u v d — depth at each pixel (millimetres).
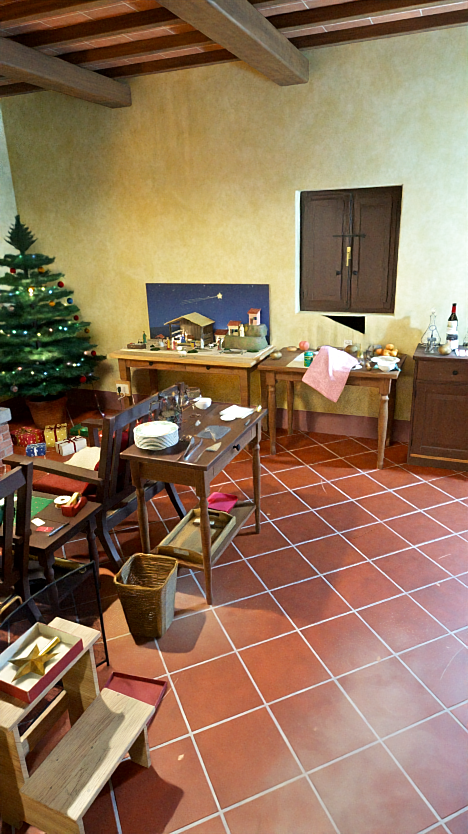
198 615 2584
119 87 4285
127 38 3547
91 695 1860
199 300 4767
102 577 2890
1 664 1658
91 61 3769
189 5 2468
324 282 4427
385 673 2217
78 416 5402
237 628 2492
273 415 4213
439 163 3766
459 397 3798
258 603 2651
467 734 1944
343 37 3525
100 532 2820
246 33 2863
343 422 4662
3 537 2104
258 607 2624
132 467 2533
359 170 3972
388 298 4287
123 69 4139
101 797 1771
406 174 3865
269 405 4191
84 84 3908
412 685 2156
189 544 2788
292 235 4309
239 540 3186
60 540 2399
